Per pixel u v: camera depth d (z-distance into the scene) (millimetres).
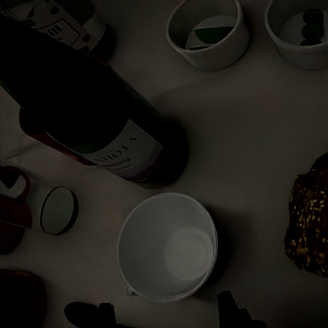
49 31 432
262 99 387
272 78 390
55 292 422
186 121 420
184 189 393
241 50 407
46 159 500
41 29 427
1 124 575
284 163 355
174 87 443
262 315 316
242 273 338
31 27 424
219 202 371
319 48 329
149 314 363
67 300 411
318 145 345
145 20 505
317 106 357
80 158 435
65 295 415
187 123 418
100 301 392
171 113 432
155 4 508
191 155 403
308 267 296
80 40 461
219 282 344
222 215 365
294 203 323
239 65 413
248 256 341
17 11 683
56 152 495
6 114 578
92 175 454
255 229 346
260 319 316
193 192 387
